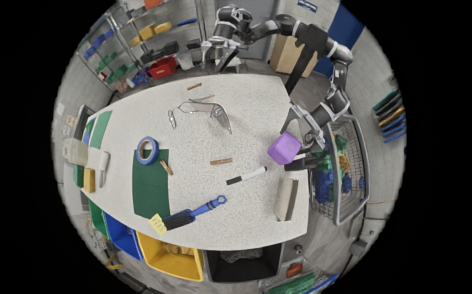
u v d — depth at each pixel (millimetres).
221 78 471
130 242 372
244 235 267
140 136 383
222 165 347
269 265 349
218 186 326
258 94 437
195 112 411
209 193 318
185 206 301
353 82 1123
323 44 213
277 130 383
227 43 204
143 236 360
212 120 398
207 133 382
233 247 250
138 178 324
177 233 263
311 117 225
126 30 588
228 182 313
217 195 316
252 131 382
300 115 251
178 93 449
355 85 1093
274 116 402
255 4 731
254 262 411
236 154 358
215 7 745
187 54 1462
